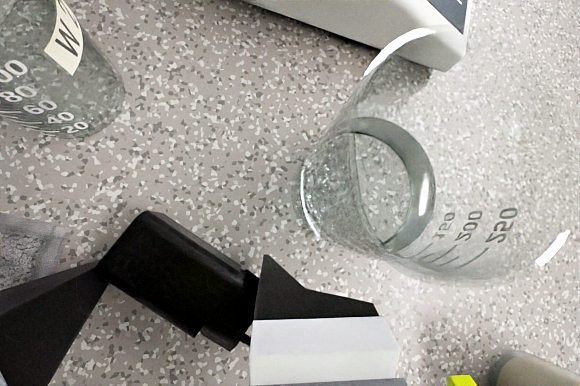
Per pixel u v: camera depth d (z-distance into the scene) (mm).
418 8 137
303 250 154
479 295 172
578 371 180
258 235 150
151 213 115
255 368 64
